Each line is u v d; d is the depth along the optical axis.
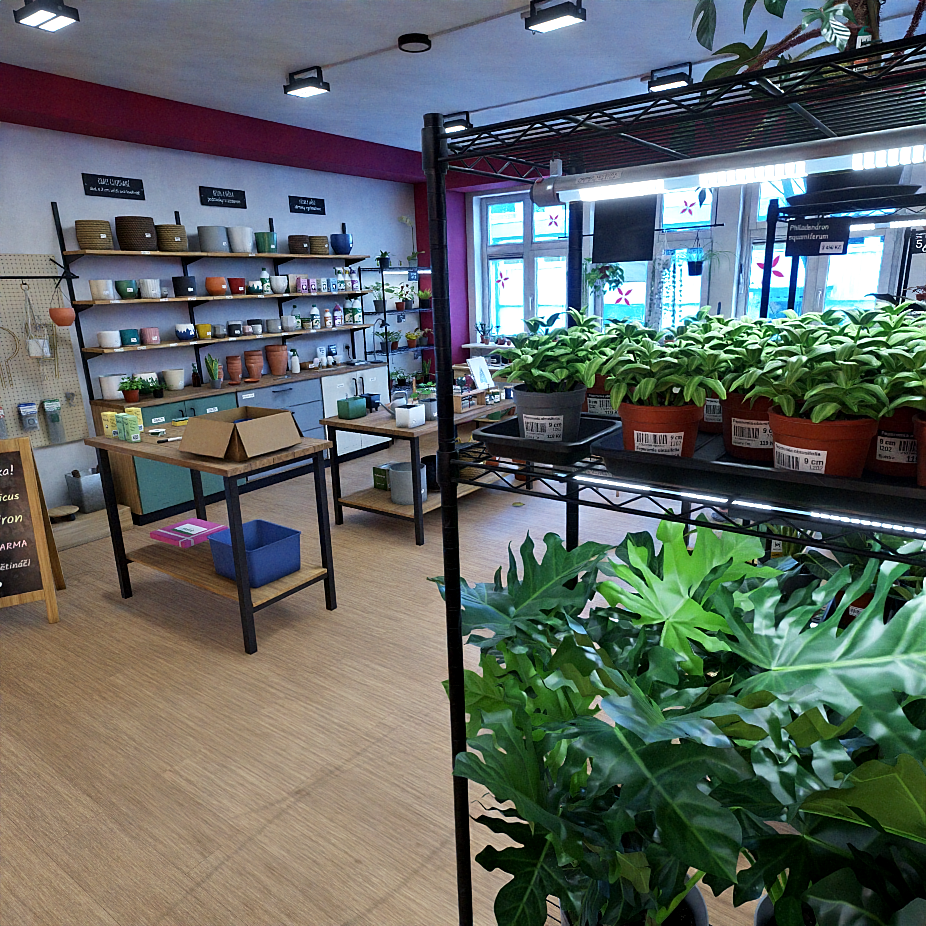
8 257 4.395
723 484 0.599
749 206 5.983
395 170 6.545
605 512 4.856
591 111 0.589
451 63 4.083
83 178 4.701
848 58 0.463
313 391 5.978
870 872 0.633
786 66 0.482
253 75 4.217
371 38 3.634
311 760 2.441
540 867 0.689
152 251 4.810
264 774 2.383
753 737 0.644
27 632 3.445
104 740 2.602
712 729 0.556
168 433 3.621
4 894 1.977
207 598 3.730
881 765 0.532
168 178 5.180
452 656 0.813
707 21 1.645
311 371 6.166
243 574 3.051
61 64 3.980
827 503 0.555
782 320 0.676
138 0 3.119
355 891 1.922
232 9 3.226
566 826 0.680
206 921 1.858
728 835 0.623
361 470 6.154
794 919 0.637
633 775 0.714
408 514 4.351
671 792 0.674
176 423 3.800
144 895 1.945
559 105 5.166
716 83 0.509
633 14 3.442
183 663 3.099
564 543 4.317
